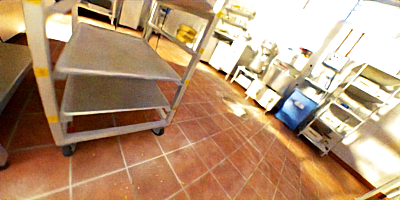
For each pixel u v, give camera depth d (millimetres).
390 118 1301
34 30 163
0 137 304
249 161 862
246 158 877
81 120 530
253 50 2596
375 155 1398
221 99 1641
